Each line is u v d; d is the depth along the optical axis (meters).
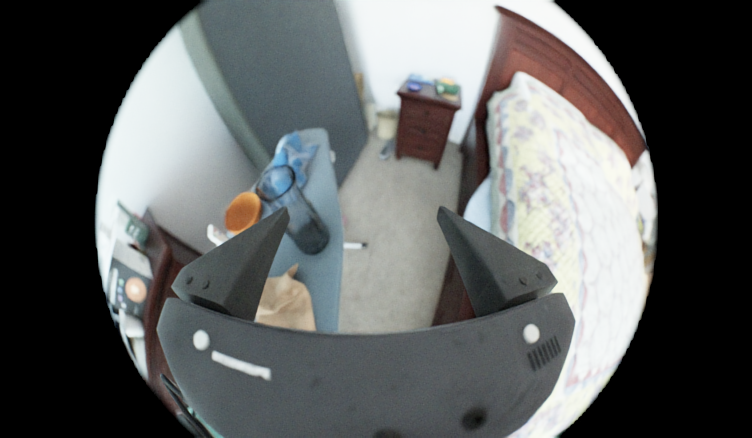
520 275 0.059
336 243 0.414
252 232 0.082
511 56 0.701
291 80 0.673
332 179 0.503
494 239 0.083
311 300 0.353
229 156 0.838
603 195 0.467
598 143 0.515
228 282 0.052
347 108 1.203
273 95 0.622
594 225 0.386
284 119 0.739
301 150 0.558
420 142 1.354
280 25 0.428
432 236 1.258
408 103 1.098
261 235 0.081
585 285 0.291
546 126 0.583
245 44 0.356
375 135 1.775
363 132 1.536
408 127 1.273
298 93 0.752
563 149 0.544
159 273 0.245
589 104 0.522
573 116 0.595
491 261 0.068
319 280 0.374
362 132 1.519
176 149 0.468
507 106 0.802
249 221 0.432
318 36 0.663
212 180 0.770
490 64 0.838
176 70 0.237
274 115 0.675
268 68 0.525
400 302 1.055
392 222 1.310
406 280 1.119
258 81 0.517
